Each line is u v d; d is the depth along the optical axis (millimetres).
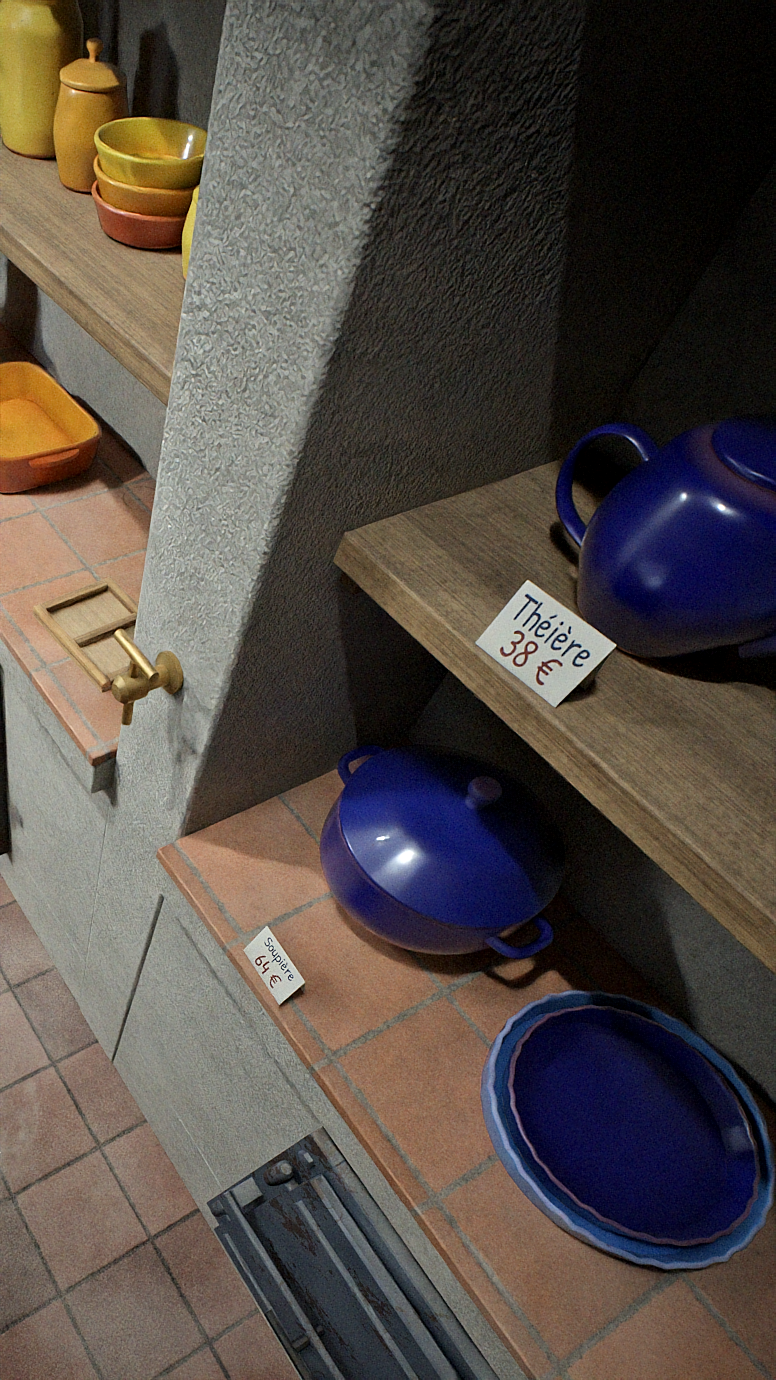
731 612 466
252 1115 1085
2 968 1823
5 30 848
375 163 382
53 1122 1649
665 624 489
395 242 416
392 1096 765
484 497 626
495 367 533
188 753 803
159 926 1101
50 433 1301
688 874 467
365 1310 864
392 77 358
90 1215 1559
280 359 483
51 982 1812
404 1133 747
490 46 358
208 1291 1501
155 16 891
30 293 1369
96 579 1134
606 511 502
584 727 502
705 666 537
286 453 511
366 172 387
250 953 830
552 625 497
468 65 360
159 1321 1471
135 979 1300
